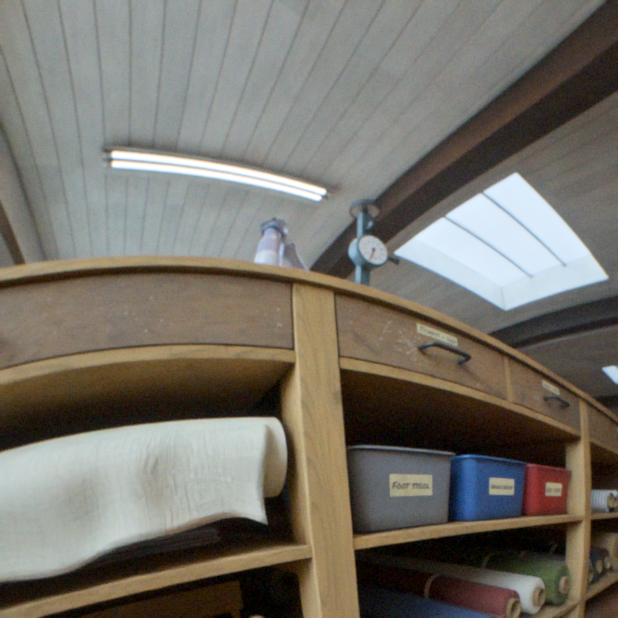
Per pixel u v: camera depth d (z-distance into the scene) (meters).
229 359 0.353
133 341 0.277
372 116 0.660
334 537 0.494
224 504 0.400
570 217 1.280
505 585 1.027
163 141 0.583
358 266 0.439
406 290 2.773
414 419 0.793
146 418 0.494
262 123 0.638
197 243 1.590
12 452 0.250
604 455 1.250
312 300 0.381
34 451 0.261
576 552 1.062
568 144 0.642
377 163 1.034
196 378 0.388
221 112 0.515
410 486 0.609
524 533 1.849
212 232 1.511
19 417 0.289
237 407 0.556
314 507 0.466
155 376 0.344
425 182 1.068
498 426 0.863
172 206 1.105
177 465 0.354
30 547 0.266
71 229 0.909
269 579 1.219
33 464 0.251
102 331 0.250
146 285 0.257
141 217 1.098
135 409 0.436
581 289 2.267
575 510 1.026
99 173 0.614
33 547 0.268
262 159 0.905
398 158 0.986
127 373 0.309
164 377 0.356
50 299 0.193
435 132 0.754
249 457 0.395
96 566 0.582
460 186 1.071
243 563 0.427
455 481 0.736
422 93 0.502
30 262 0.857
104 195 0.779
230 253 1.836
